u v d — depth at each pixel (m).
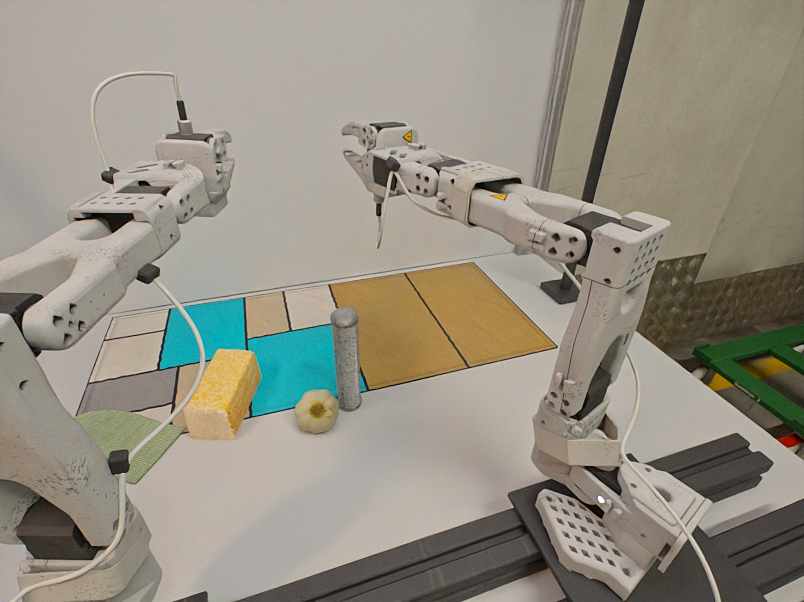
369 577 0.332
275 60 0.583
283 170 0.660
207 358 0.601
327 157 0.671
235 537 0.396
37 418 0.188
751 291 1.765
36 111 0.531
